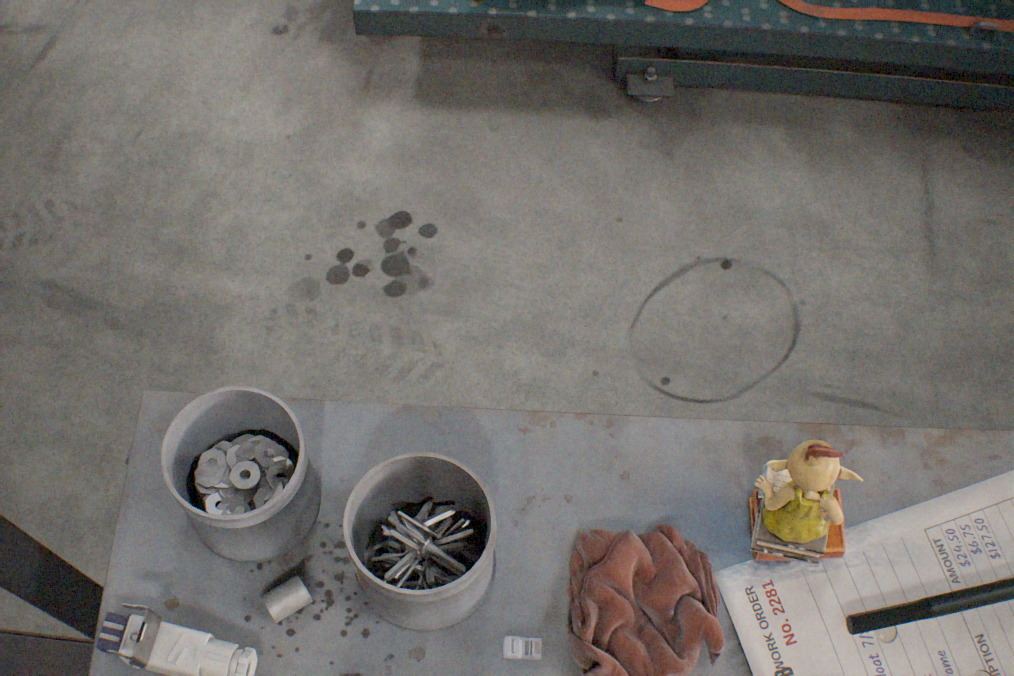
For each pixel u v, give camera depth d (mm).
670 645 672
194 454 719
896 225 1900
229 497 700
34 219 1949
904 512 719
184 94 2075
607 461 744
